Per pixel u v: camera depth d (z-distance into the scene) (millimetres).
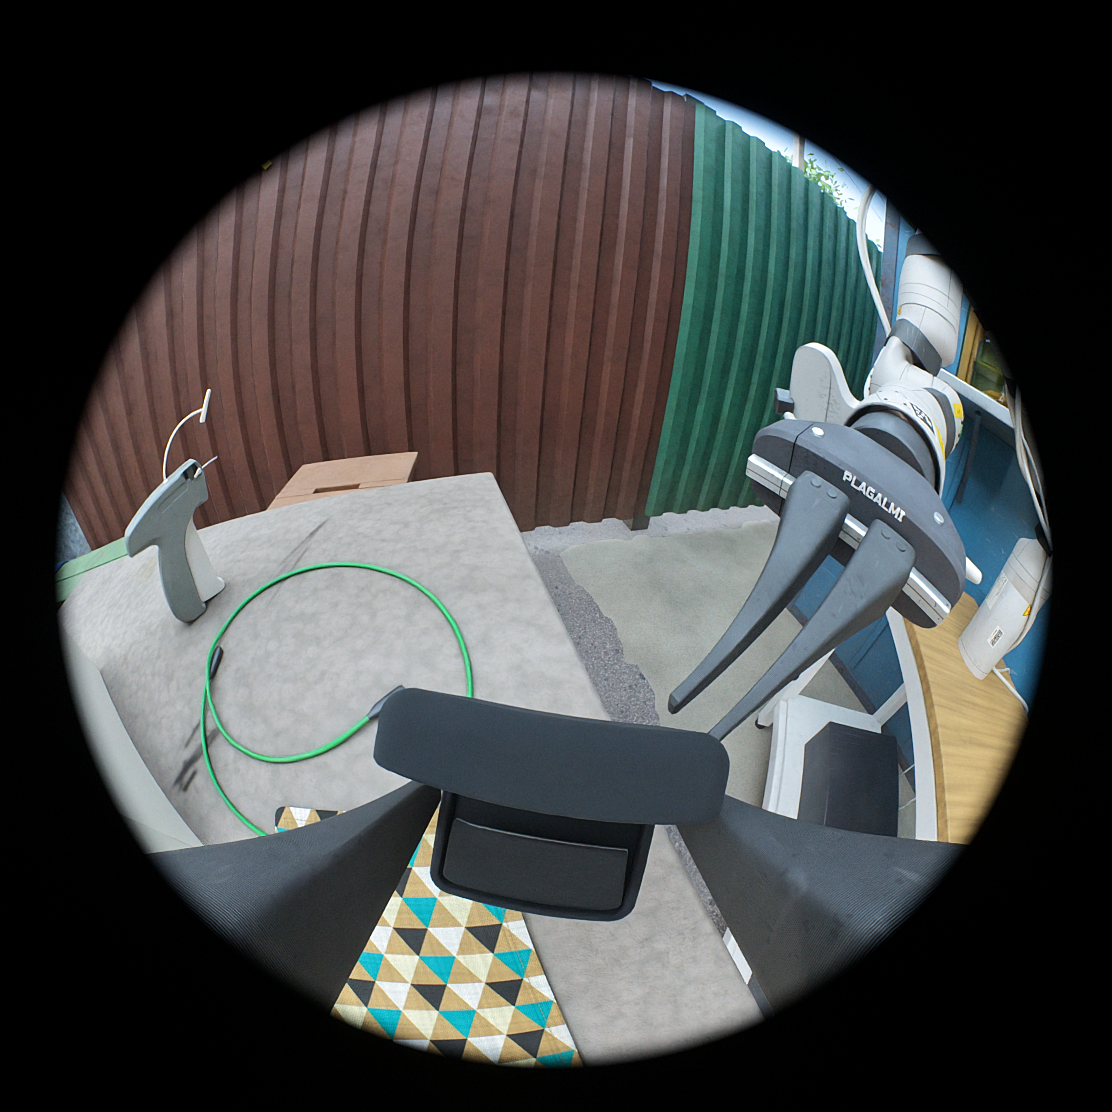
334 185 372
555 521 1285
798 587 110
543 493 1220
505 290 766
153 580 251
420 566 318
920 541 86
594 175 550
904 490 93
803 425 128
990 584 380
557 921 121
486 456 1054
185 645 205
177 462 627
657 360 1011
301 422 781
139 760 102
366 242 547
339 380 759
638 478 1282
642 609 1128
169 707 155
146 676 163
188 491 195
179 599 204
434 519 375
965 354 648
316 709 200
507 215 606
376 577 302
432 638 259
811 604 1057
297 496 654
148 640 191
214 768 139
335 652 238
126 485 533
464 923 113
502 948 103
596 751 50
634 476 1271
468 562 327
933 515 83
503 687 234
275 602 265
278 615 254
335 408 816
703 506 1473
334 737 188
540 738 52
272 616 252
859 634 861
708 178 561
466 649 252
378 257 592
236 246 350
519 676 242
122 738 98
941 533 78
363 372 787
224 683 193
